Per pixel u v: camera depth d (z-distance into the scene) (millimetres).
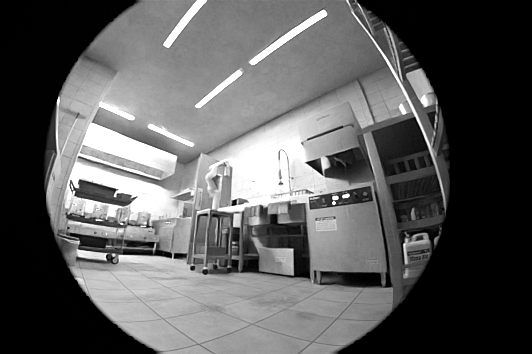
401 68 582
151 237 3830
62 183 1730
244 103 3240
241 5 1755
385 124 737
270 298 1160
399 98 2097
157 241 3904
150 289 1199
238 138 4260
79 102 2026
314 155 1945
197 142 4545
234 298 1148
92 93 2178
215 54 2346
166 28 1972
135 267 2050
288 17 1863
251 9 1796
